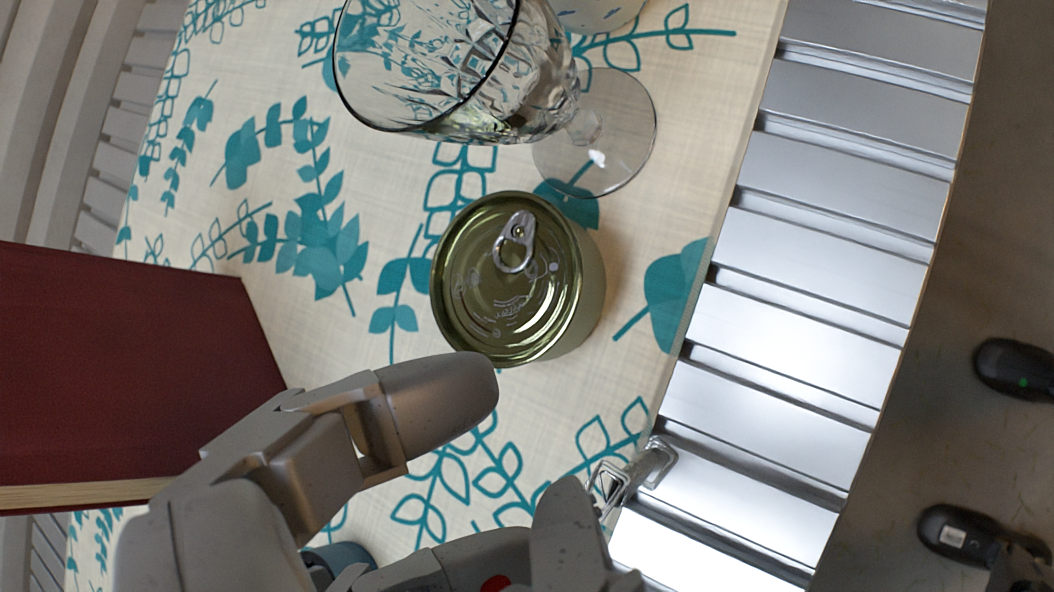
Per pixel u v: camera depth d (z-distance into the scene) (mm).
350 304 418
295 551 124
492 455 361
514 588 135
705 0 322
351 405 184
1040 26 818
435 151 396
